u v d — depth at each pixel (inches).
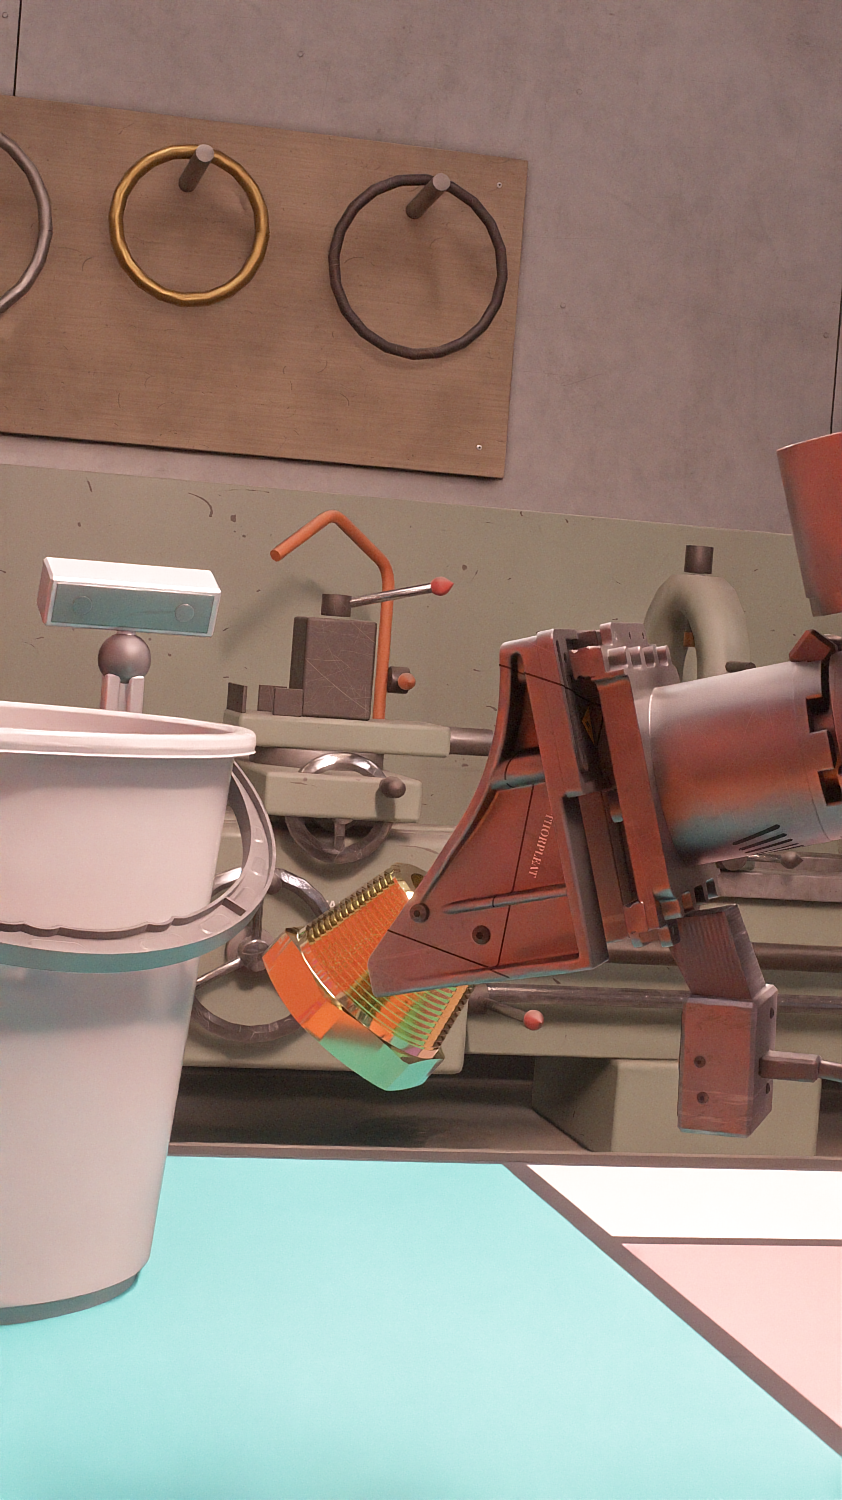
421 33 132.90
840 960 111.58
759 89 137.80
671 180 136.88
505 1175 52.26
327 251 131.58
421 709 128.81
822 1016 114.13
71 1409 34.70
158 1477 32.22
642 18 135.88
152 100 129.61
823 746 28.18
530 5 134.28
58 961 36.92
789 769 28.31
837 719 28.16
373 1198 49.20
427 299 133.08
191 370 130.21
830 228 139.37
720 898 112.52
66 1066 38.20
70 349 128.59
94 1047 38.53
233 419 130.92
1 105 126.92
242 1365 37.41
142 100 129.49
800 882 112.58
